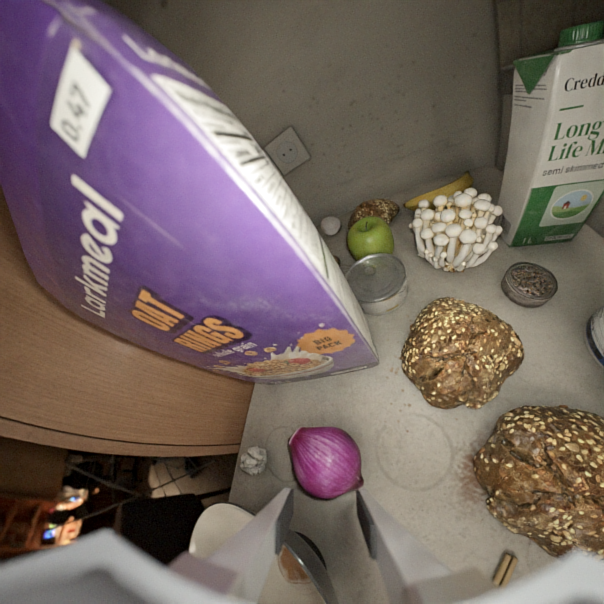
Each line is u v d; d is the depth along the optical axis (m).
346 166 0.308
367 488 0.109
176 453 0.169
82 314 0.081
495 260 0.135
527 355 0.084
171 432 0.173
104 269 0.050
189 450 0.185
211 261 0.053
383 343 0.182
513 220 0.107
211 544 0.086
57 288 0.057
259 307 0.076
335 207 0.407
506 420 0.069
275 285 0.065
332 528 0.098
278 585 0.068
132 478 1.450
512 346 0.083
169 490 1.082
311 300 0.073
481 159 0.198
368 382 0.169
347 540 0.086
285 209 0.055
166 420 0.174
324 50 0.126
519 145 0.063
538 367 0.074
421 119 0.186
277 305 0.075
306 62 0.145
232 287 0.065
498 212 0.102
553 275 0.077
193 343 0.113
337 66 0.145
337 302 0.075
